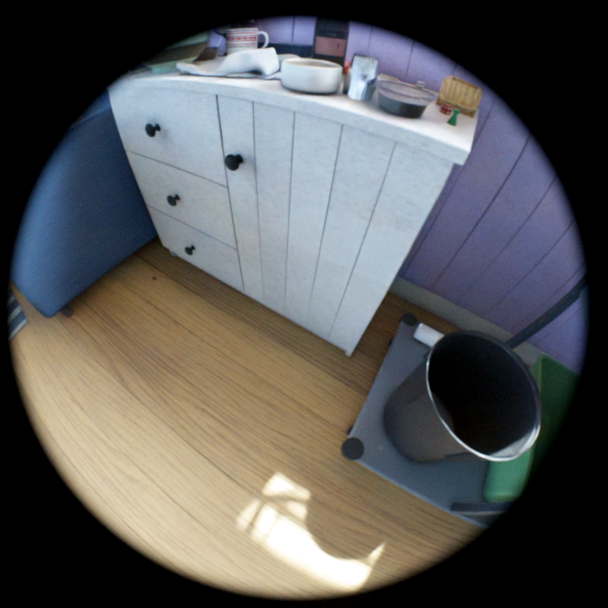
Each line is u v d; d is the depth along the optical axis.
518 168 0.543
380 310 1.010
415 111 0.330
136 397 0.746
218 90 0.409
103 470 0.617
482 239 0.722
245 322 0.933
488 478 0.536
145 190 0.804
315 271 0.637
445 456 0.420
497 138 0.528
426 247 0.847
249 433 0.719
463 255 0.791
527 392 0.429
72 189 0.671
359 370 0.856
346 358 0.879
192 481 0.633
